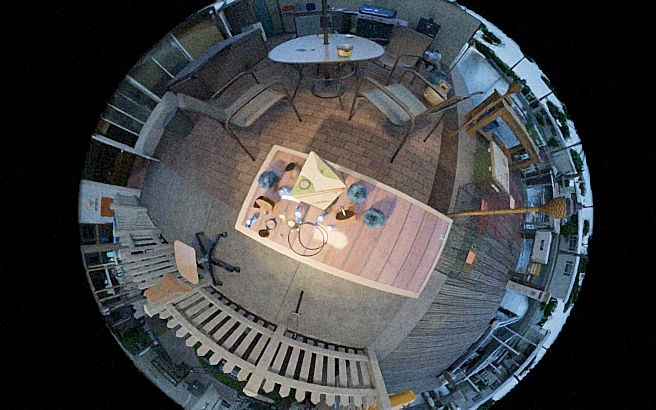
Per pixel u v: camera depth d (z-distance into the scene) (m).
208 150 1.292
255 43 0.884
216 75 0.938
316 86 1.253
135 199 1.046
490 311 1.218
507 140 1.942
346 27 1.201
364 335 1.221
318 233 0.685
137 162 1.295
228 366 0.408
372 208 0.628
